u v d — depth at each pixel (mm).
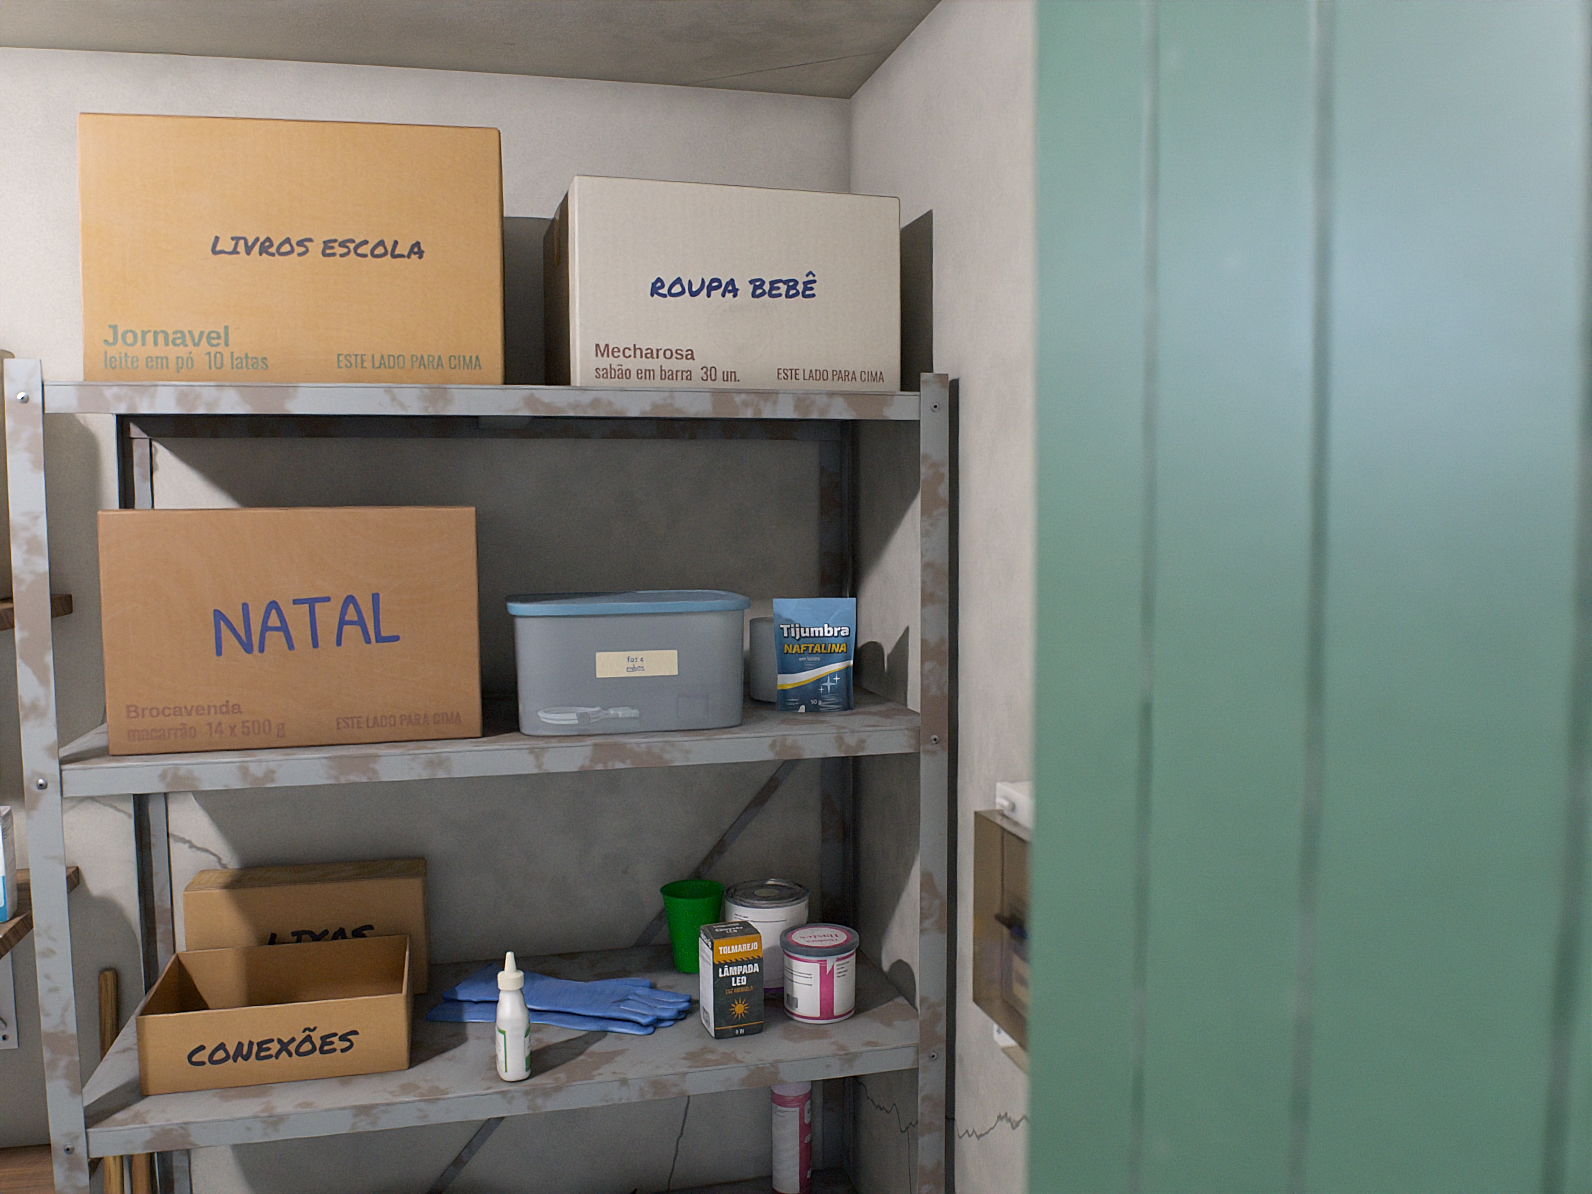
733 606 1333
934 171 1402
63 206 1469
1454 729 312
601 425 1639
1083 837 496
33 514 1126
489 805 1647
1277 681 379
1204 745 416
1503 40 289
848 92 1674
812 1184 1750
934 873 1374
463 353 1245
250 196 1192
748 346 1333
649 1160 1735
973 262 1302
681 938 1591
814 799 1758
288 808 1583
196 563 1203
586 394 1248
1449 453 311
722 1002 1394
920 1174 1396
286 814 1583
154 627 1196
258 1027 1273
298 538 1229
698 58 1542
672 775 1705
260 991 1457
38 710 1138
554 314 1451
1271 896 384
